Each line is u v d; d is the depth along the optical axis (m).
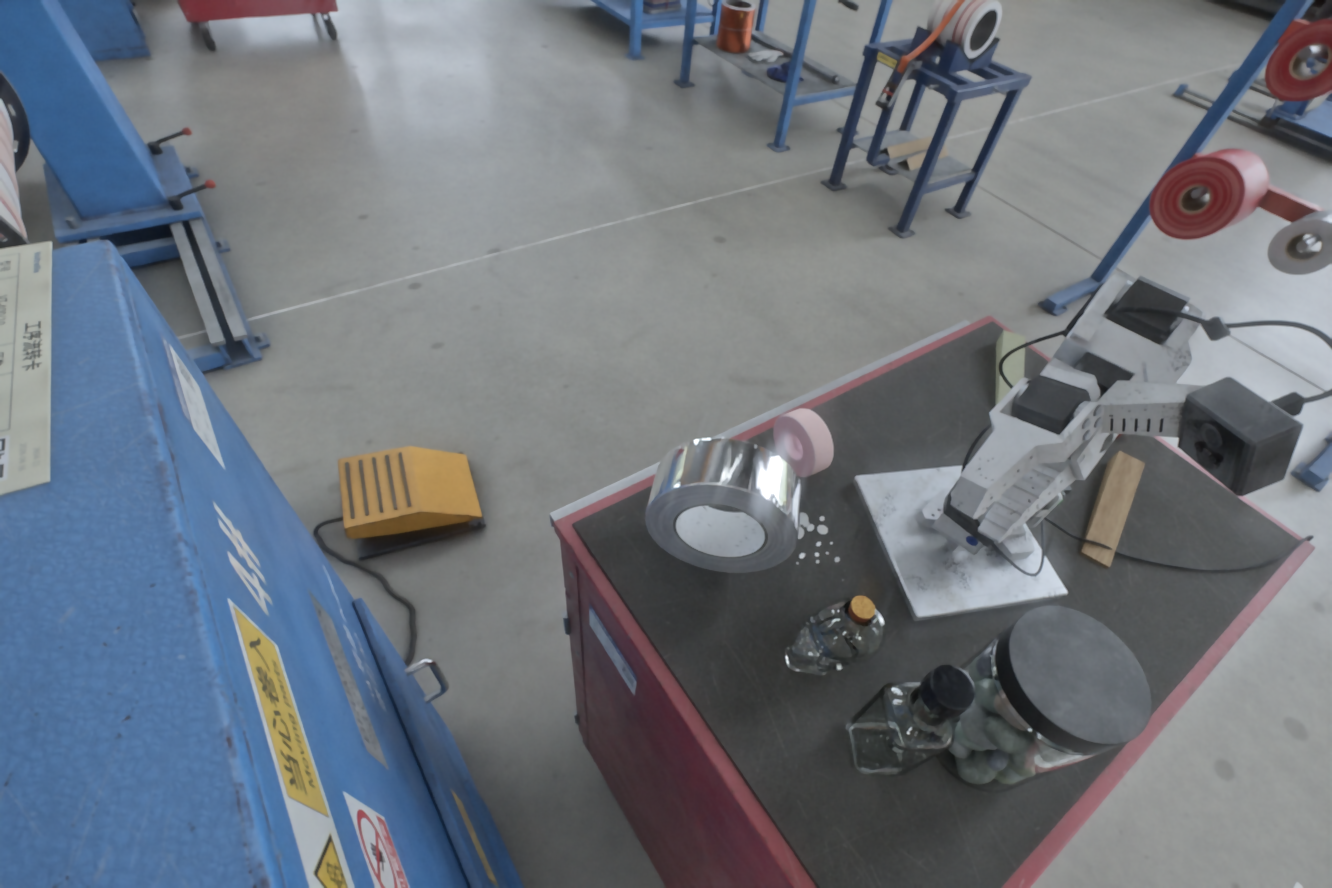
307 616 0.452
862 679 0.535
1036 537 0.653
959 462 0.710
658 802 0.757
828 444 0.627
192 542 0.279
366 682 0.574
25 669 0.232
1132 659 0.410
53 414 0.306
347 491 1.434
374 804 0.381
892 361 0.816
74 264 0.377
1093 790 0.499
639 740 0.697
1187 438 0.324
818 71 3.185
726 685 0.519
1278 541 0.686
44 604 0.247
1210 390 0.306
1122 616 0.603
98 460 0.292
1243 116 4.137
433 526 1.492
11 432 0.295
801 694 0.521
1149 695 0.395
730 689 0.518
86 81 1.771
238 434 0.523
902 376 0.794
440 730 0.972
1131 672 0.404
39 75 1.710
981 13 2.253
